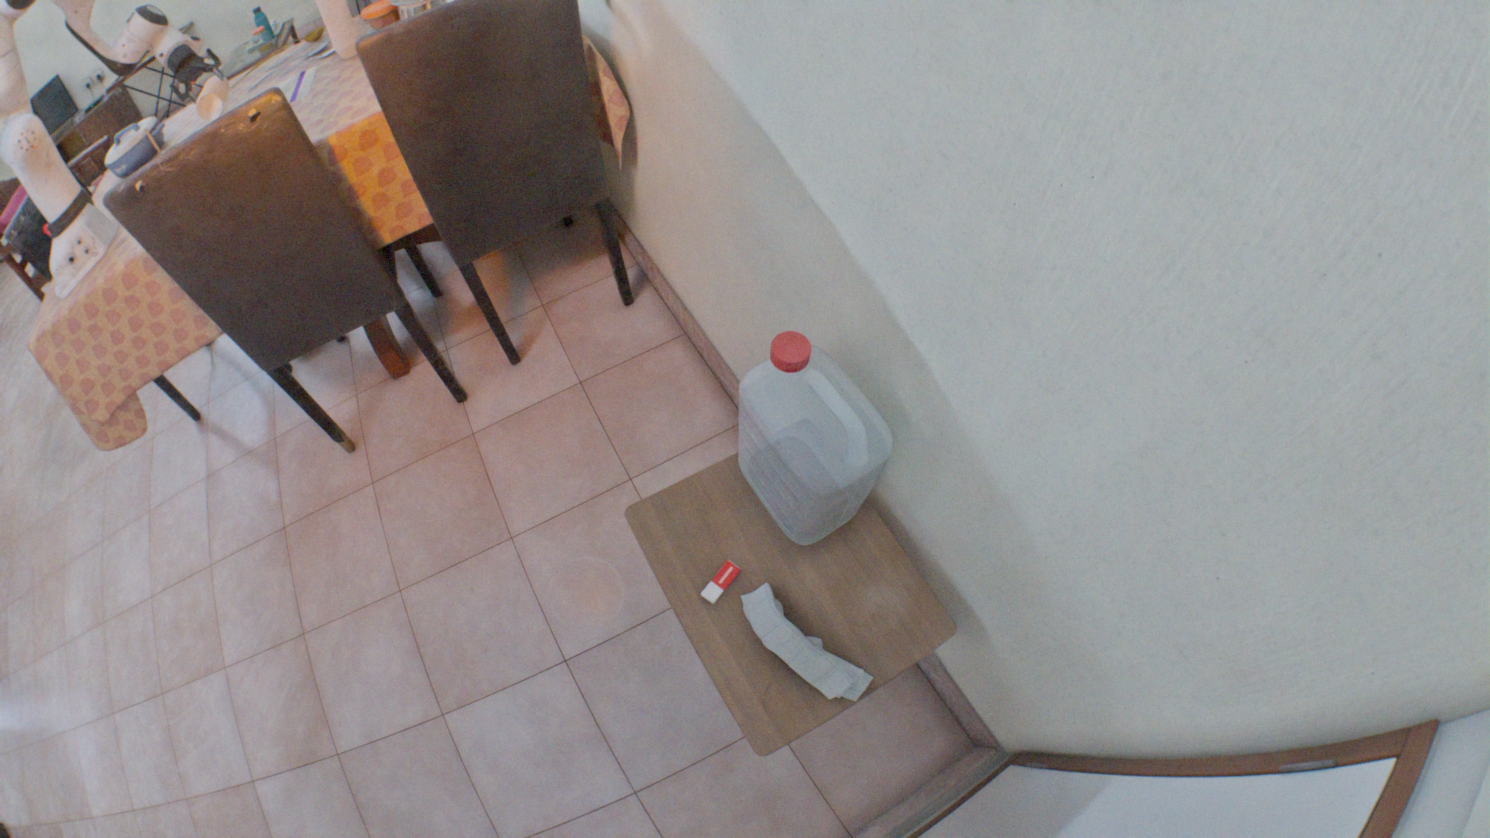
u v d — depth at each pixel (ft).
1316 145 0.556
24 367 4.868
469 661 3.286
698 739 3.038
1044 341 1.411
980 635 2.413
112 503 3.709
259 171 2.238
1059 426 1.478
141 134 2.847
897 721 3.054
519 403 4.482
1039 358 1.454
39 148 1.539
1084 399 1.349
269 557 3.605
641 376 4.619
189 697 2.777
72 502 3.635
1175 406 1.071
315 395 4.540
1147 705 1.414
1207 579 1.090
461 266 3.752
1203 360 0.959
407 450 4.224
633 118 3.683
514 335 4.893
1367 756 0.487
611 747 2.999
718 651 2.229
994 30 1.084
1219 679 1.085
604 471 4.133
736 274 3.295
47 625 2.712
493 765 2.879
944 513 2.301
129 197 1.784
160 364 2.825
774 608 2.166
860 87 1.612
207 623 3.191
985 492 1.959
